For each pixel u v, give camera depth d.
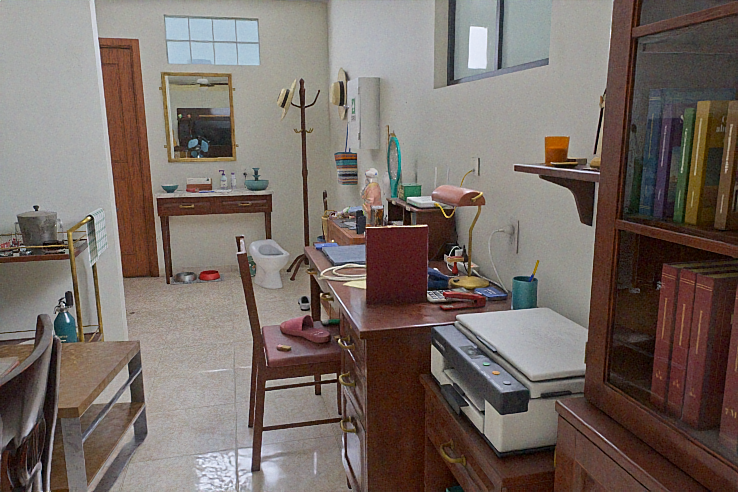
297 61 5.235
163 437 2.512
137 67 4.928
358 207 3.521
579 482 1.061
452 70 2.640
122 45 4.880
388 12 3.316
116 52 4.894
